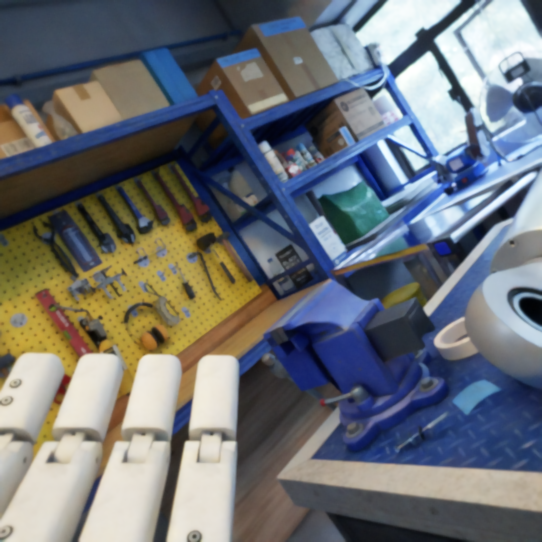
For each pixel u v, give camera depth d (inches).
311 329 28.73
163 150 102.25
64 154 70.10
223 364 6.10
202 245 99.83
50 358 6.02
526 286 22.20
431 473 21.24
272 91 98.59
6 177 65.54
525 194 65.67
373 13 128.08
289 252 105.16
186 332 94.44
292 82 102.36
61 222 86.52
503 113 102.12
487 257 45.52
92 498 59.25
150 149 96.47
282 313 87.63
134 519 4.32
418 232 76.96
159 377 5.87
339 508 25.96
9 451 4.97
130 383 81.89
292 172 96.20
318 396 35.99
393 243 81.70
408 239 76.52
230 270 104.58
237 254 107.01
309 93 105.57
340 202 113.42
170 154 106.57
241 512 85.68
